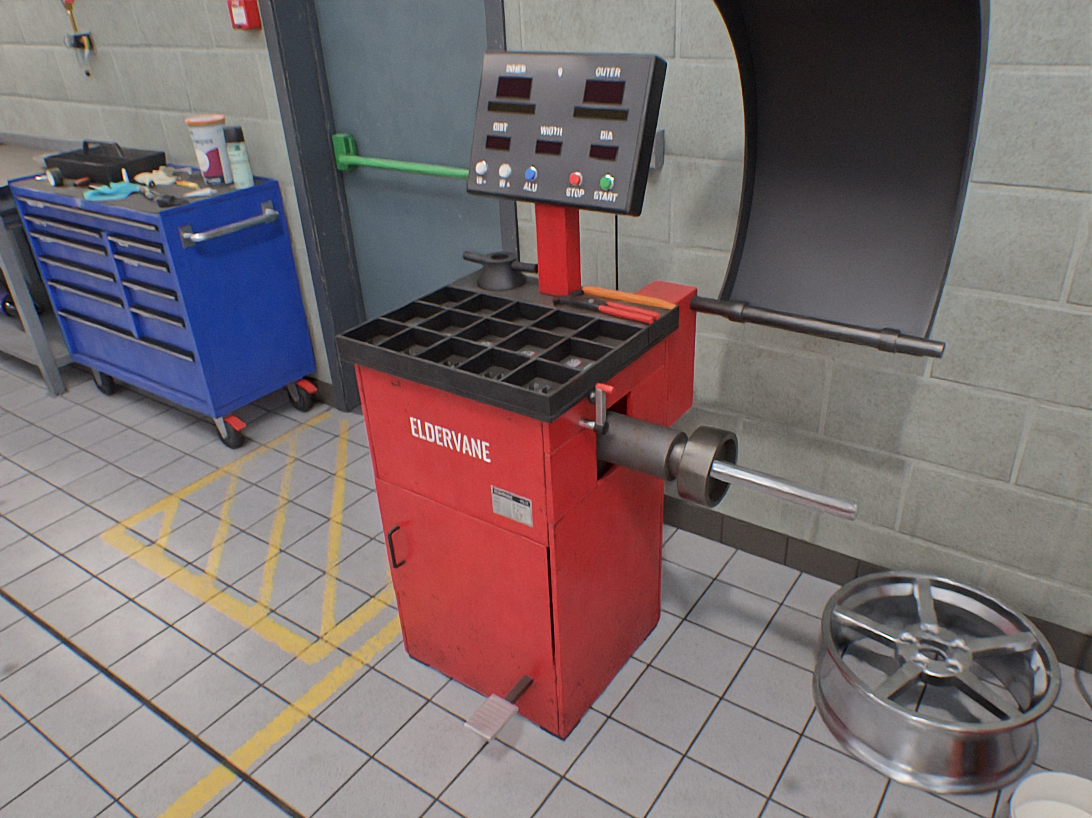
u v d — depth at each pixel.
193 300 2.784
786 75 1.655
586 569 1.744
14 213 3.337
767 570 2.376
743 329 2.146
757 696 1.976
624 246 2.249
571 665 1.801
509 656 1.855
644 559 1.996
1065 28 1.502
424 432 1.686
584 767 1.824
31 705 2.052
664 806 1.732
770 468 2.281
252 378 3.062
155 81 3.154
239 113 2.948
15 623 2.320
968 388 1.878
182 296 2.749
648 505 1.934
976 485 1.963
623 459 1.644
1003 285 1.744
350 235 3.095
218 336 2.897
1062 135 1.573
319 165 2.915
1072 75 1.525
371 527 2.645
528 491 1.577
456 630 1.938
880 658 2.064
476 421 1.578
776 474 2.278
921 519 2.082
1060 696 1.936
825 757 1.819
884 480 2.096
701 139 1.992
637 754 1.848
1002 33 1.560
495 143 1.753
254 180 2.998
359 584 2.402
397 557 1.943
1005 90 1.595
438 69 2.546
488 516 1.682
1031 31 1.533
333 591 2.380
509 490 1.608
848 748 1.825
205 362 2.881
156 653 2.192
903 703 1.938
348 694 2.038
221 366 2.937
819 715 1.919
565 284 1.797
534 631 1.751
